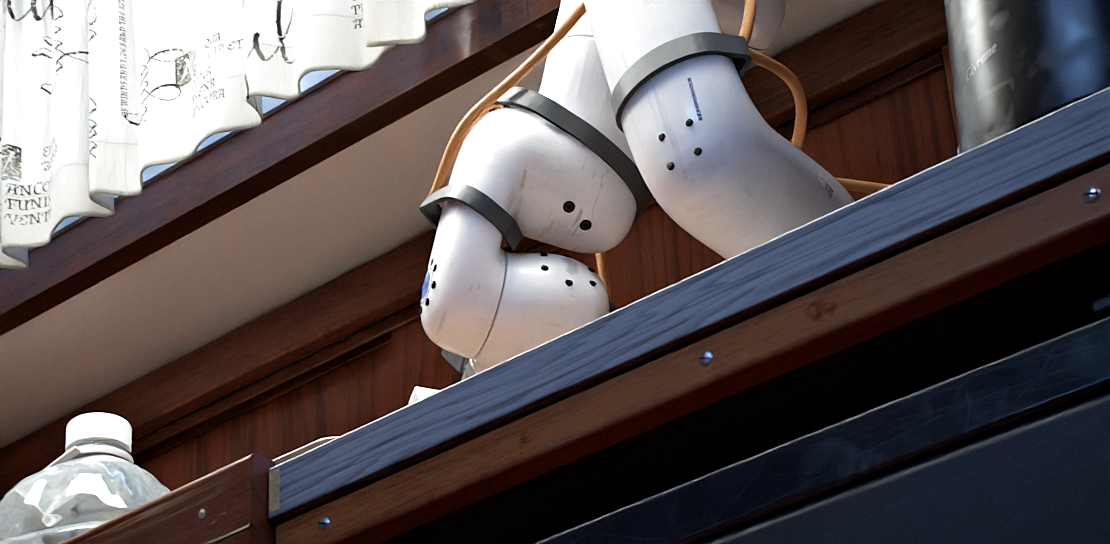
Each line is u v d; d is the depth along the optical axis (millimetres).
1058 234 988
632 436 1119
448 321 1641
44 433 2420
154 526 1278
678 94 1493
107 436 1925
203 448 2310
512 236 1655
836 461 1023
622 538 1085
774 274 1073
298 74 1954
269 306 2256
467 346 1648
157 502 1283
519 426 1147
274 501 1239
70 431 1936
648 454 1191
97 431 1925
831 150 1903
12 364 2330
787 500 1032
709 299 1093
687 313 1099
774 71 1537
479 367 1674
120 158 2100
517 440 1145
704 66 1498
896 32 1871
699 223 1488
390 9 1931
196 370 2295
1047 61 1070
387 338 2184
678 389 1090
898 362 1121
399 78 1968
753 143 1476
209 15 2072
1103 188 980
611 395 1115
